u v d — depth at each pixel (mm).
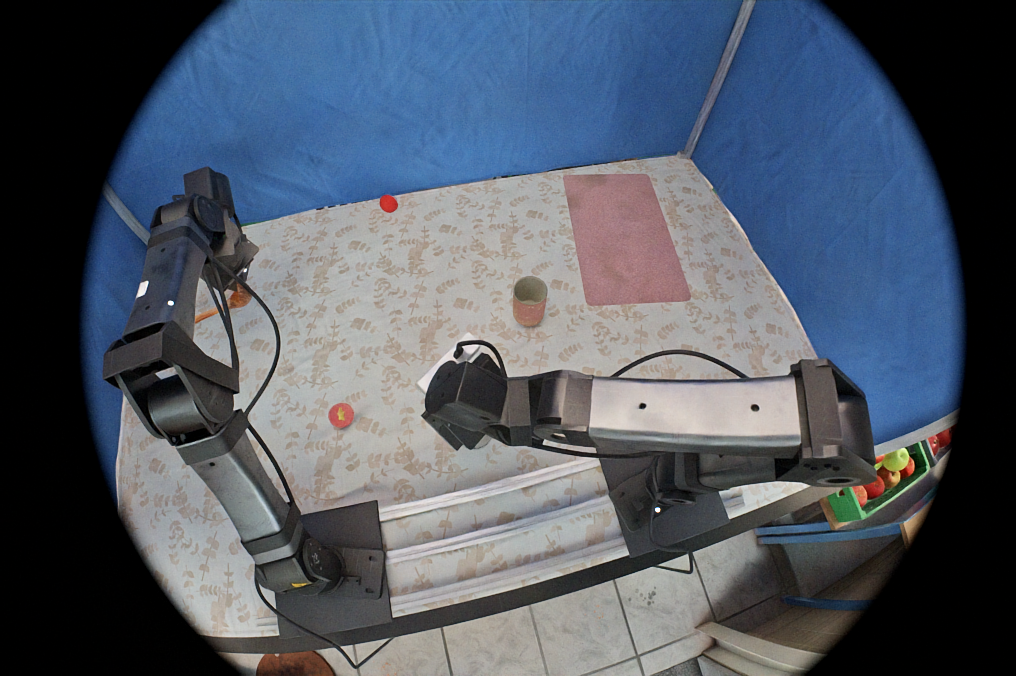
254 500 424
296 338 795
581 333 820
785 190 809
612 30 760
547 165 1042
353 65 694
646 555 626
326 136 809
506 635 1198
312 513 614
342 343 793
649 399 338
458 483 672
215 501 634
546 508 657
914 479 946
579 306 852
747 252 943
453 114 849
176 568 569
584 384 366
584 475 684
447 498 644
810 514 1236
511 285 874
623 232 955
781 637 1034
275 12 570
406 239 929
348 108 767
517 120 905
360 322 818
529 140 956
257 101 697
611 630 1210
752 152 873
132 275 802
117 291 743
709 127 994
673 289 878
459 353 449
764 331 836
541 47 757
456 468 684
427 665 1144
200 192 506
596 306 853
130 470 642
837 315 741
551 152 1009
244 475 410
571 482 678
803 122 718
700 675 1133
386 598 560
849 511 934
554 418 364
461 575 603
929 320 545
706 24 782
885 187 583
